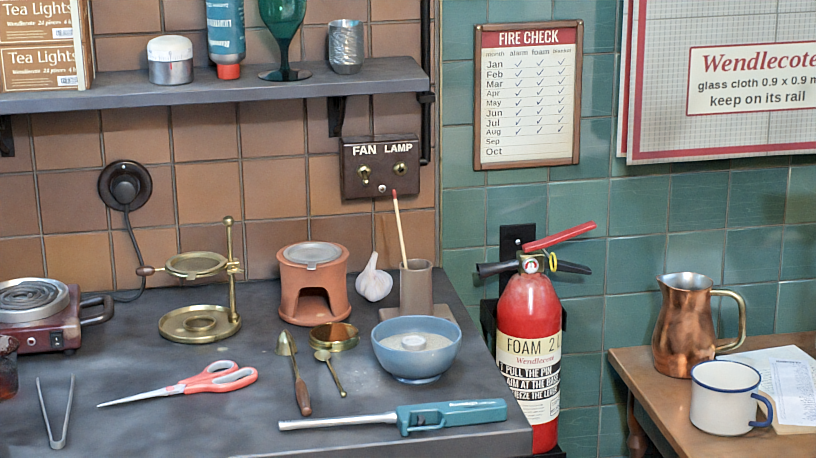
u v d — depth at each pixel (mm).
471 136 2158
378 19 2052
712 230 2291
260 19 2021
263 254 2147
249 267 2150
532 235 2229
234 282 1986
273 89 1911
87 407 1765
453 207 2193
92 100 1873
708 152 2137
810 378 2159
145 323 2014
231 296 1990
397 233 2174
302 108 2078
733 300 2341
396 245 2180
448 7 2081
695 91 2099
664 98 2094
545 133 2169
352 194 2093
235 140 2077
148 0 1982
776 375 2176
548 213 2227
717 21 2067
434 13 2066
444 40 2098
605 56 2152
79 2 1861
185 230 2112
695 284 2202
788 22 2086
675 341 2158
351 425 1712
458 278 2237
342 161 2076
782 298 2356
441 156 2140
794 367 2203
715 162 2247
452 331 1851
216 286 2145
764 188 2279
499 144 2162
